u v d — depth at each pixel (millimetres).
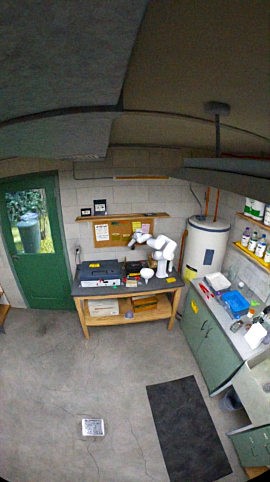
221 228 1673
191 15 87
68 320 2260
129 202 1992
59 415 915
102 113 127
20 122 115
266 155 1190
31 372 1355
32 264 2110
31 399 1014
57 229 1991
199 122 681
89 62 52
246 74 207
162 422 896
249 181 306
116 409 1071
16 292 2241
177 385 1309
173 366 1561
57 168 1741
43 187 1797
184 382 1331
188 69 257
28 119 115
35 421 763
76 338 1966
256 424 369
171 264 1988
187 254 1987
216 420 783
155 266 2101
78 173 1797
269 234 1290
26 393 1067
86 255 2160
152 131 1060
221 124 654
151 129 996
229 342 1028
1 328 1752
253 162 323
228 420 733
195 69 251
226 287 1523
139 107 572
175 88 374
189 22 104
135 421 932
